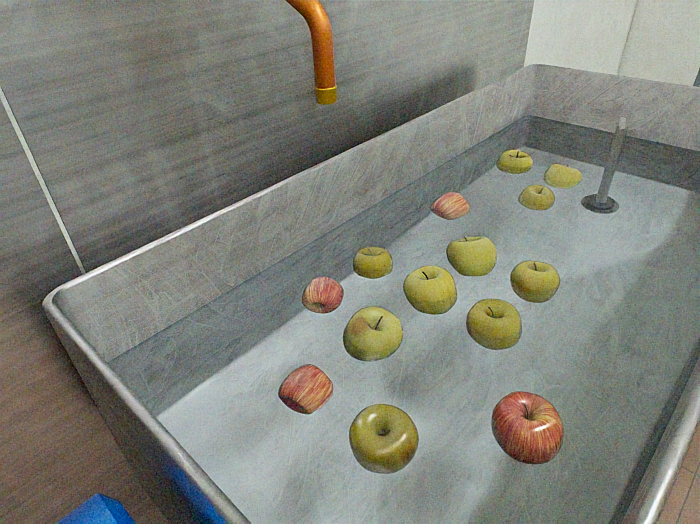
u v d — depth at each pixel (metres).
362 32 0.858
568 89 1.184
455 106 1.010
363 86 0.913
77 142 0.583
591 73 1.134
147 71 0.611
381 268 0.764
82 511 0.400
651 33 1.868
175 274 0.651
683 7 1.767
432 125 0.973
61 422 0.710
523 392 0.543
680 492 1.205
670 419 0.511
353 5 0.820
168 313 0.667
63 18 0.525
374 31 0.879
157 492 0.586
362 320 0.639
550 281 0.703
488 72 1.233
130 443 0.535
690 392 0.409
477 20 1.109
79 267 0.645
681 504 1.182
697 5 1.738
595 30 1.659
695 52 1.803
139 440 0.459
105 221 0.645
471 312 0.659
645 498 0.329
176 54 0.630
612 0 1.670
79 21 0.537
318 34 0.458
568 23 1.479
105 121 0.597
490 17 1.144
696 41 1.786
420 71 1.024
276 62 0.749
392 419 0.523
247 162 0.781
